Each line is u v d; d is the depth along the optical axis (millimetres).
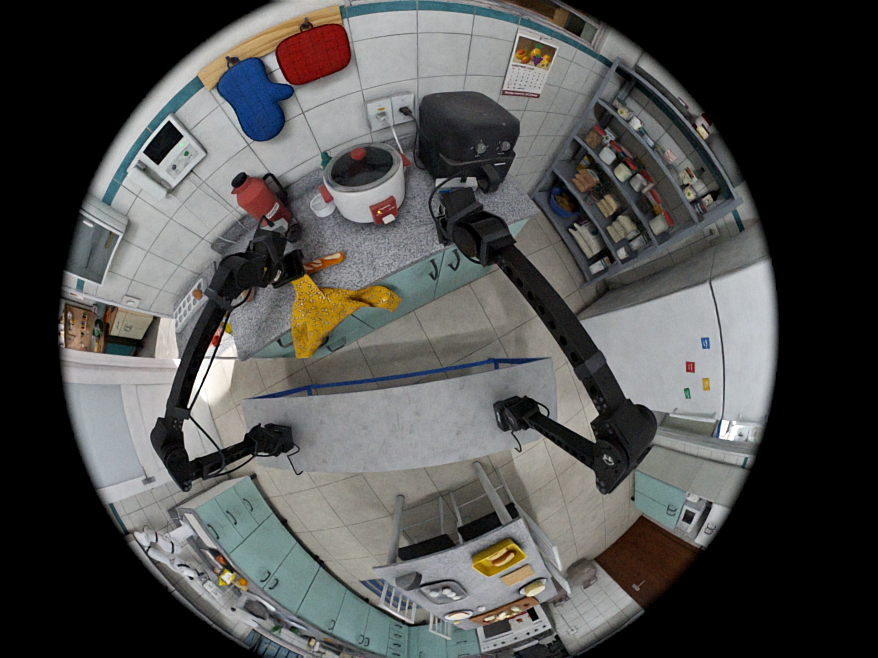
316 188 703
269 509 1196
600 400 209
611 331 1009
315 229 679
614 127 595
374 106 452
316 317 637
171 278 549
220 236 617
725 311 213
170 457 163
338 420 708
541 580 560
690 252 566
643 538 795
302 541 1278
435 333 1509
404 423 707
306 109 377
